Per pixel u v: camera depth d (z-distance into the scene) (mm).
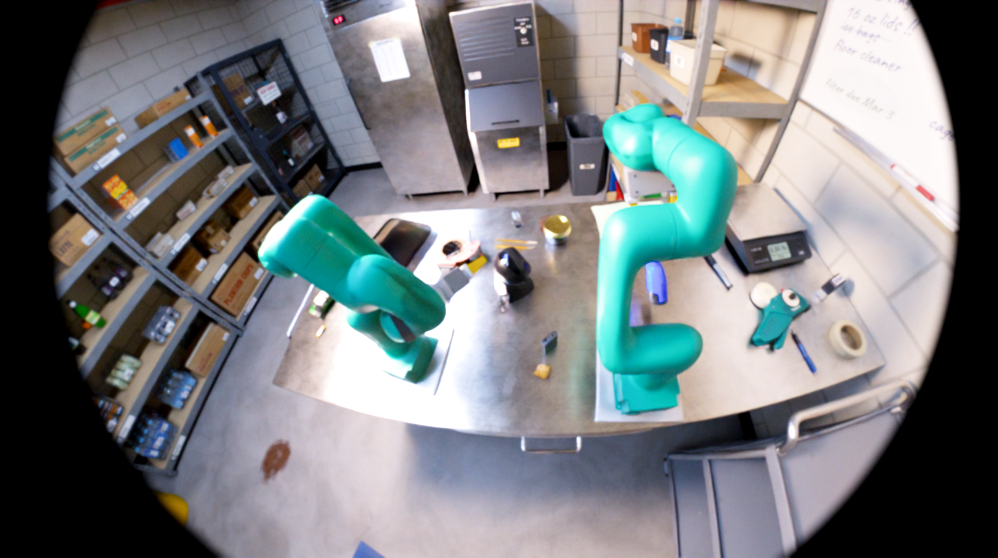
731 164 262
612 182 2286
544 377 582
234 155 2133
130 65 1081
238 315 1733
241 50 2082
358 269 361
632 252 321
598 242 877
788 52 686
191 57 1572
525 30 1622
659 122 381
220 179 1716
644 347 355
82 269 685
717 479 538
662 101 1880
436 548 762
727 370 507
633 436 1040
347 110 2782
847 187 536
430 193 2743
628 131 402
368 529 816
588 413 518
